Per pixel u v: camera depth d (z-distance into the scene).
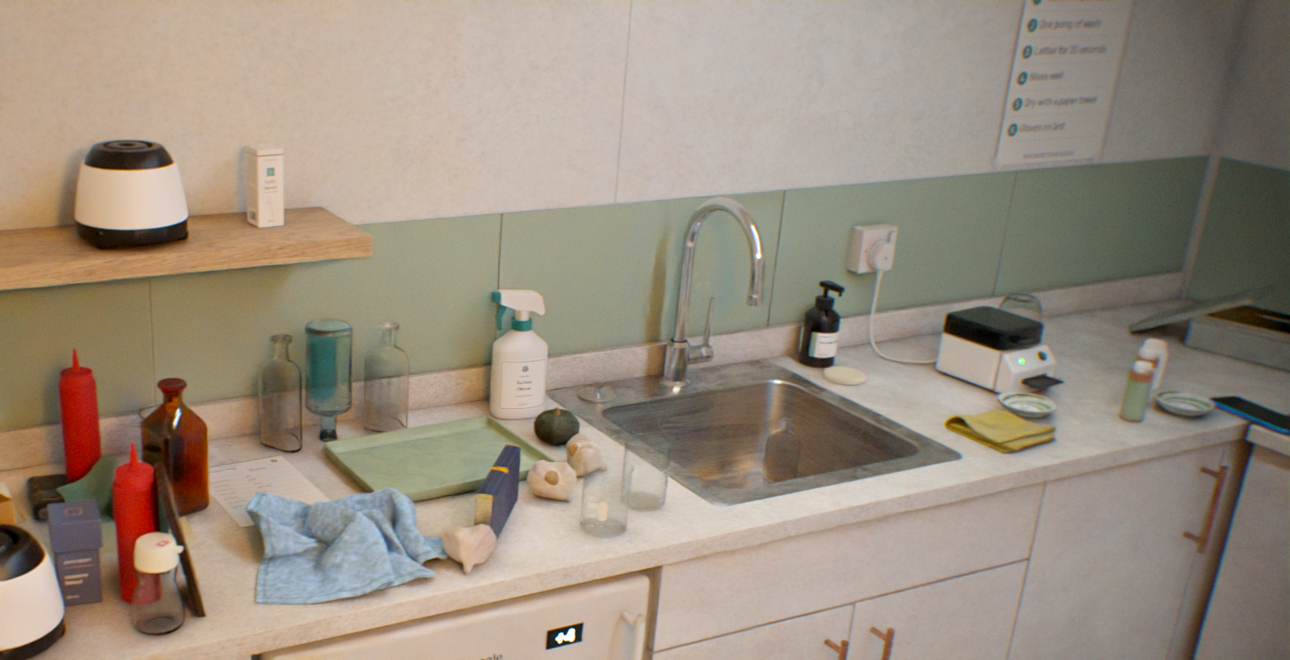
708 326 2.433
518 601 1.791
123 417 2.061
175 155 1.972
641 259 2.405
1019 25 2.615
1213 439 2.339
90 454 1.943
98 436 1.949
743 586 1.975
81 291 1.977
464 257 2.243
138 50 1.897
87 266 1.765
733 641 2.007
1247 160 2.929
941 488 2.064
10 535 1.551
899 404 2.393
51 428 2.016
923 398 2.426
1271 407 2.442
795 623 2.054
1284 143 2.852
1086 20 2.683
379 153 2.114
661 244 2.413
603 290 2.392
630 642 1.891
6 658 1.498
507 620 1.777
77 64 1.867
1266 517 2.374
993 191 2.737
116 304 2.007
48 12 1.827
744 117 2.402
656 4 2.241
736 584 1.967
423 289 2.230
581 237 2.332
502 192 2.236
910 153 2.606
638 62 2.265
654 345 2.471
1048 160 2.774
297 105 2.028
